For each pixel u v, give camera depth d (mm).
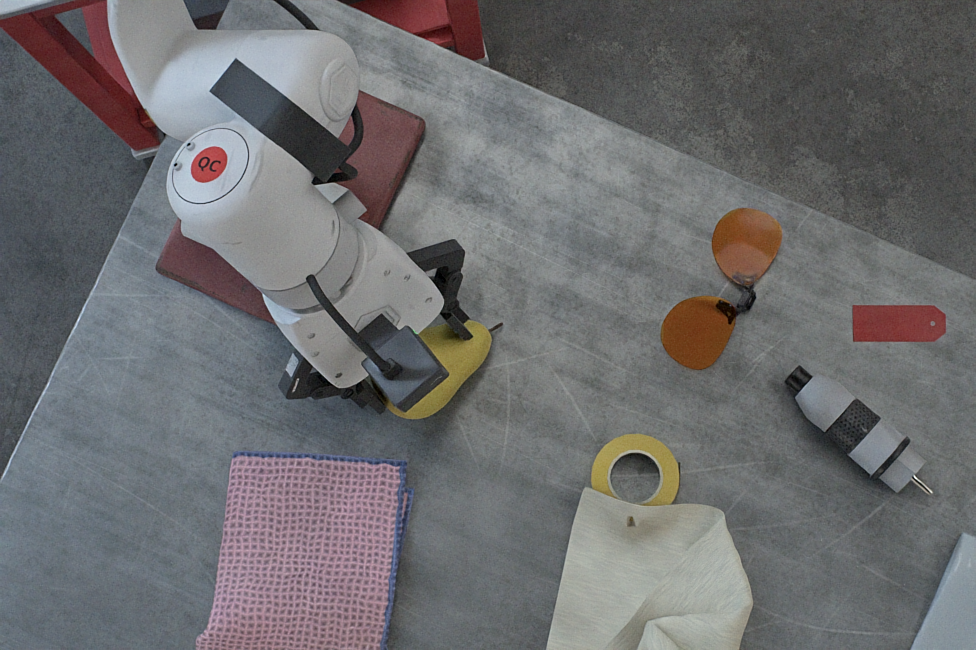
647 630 1568
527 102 1625
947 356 1605
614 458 1579
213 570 1588
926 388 1603
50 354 2427
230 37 1357
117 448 1597
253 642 1568
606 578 1587
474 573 1588
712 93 2459
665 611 1583
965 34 2467
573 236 1614
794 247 1614
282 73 1323
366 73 1627
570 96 2459
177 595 1586
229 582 1567
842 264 1612
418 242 1614
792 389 1603
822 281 1611
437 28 2247
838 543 1591
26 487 1594
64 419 1600
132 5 1327
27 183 2447
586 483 1595
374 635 1576
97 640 1583
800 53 2464
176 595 1586
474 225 1615
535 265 1612
